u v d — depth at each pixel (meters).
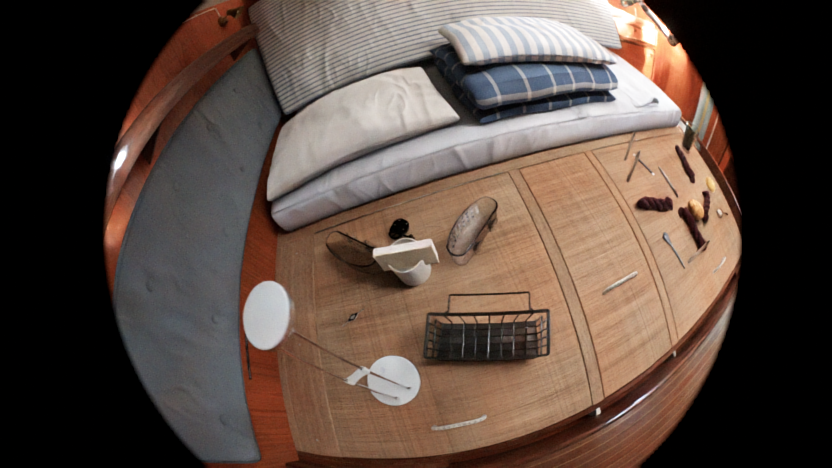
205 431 0.209
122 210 0.197
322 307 0.676
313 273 0.742
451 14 0.764
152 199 0.283
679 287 0.425
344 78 0.908
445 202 0.747
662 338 0.389
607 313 0.488
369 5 0.708
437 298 0.621
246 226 0.648
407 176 0.743
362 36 0.798
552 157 0.739
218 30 0.463
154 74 0.217
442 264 0.660
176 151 0.364
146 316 0.207
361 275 0.697
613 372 0.410
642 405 0.563
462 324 0.571
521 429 0.414
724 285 0.317
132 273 0.198
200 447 0.163
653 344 0.395
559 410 0.411
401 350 0.577
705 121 0.557
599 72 0.548
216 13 0.398
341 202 0.773
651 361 0.374
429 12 0.756
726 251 0.355
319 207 0.766
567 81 0.569
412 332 0.593
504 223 0.673
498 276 0.611
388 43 0.832
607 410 0.362
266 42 0.716
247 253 0.664
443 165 0.735
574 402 0.409
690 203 0.461
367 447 0.458
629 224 0.572
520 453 0.363
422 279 0.623
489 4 0.727
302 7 0.648
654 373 0.367
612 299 0.499
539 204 0.674
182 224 0.378
